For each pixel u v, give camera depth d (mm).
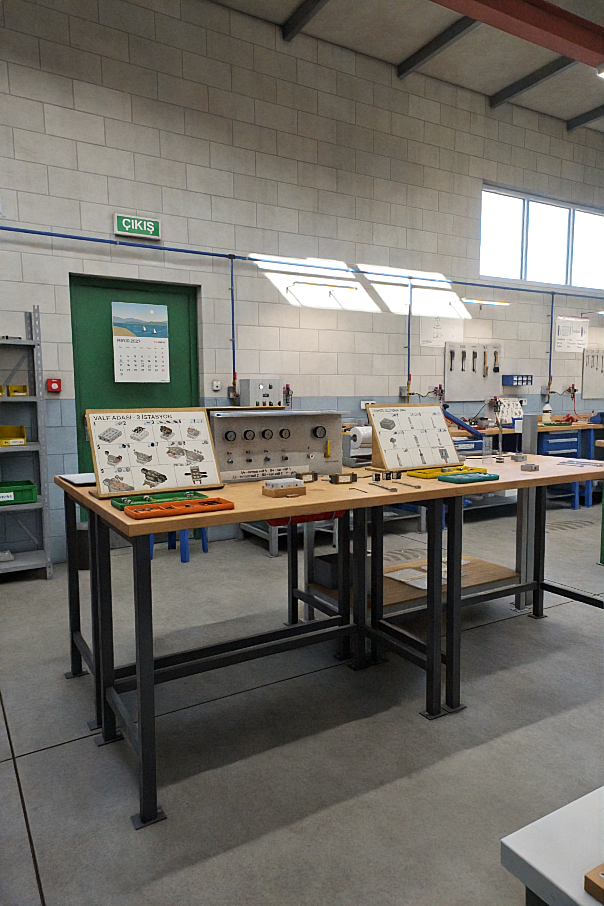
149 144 4619
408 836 1722
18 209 4212
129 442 2148
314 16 4964
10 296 4227
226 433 2347
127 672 2339
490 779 1969
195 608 3536
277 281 5249
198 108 4786
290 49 5141
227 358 5072
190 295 5008
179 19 4663
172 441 2225
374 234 5722
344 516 2787
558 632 3156
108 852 1677
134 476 2106
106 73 4431
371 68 5557
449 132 6076
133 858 1654
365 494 2093
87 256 4457
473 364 6481
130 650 2968
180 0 4657
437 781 1959
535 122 6666
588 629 3197
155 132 4634
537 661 2818
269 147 5113
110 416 2155
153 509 1830
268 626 3251
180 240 4793
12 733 2264
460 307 6339
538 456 3297
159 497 2009
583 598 3121
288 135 5193
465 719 2323
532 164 6698
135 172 4582
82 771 2030
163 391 4977
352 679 2645
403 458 2704
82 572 4284
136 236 4586
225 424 2359
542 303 6970
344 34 5208
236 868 1613
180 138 4733
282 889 1546
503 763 2053
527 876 566
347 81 5442
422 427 2835
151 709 1759
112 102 4466
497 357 6613
